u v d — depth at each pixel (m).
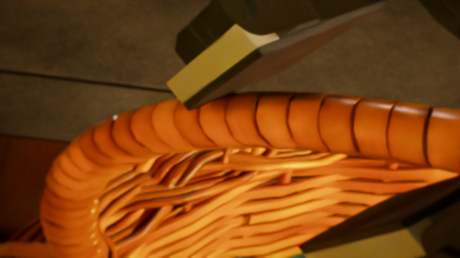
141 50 1.495
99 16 1.524
